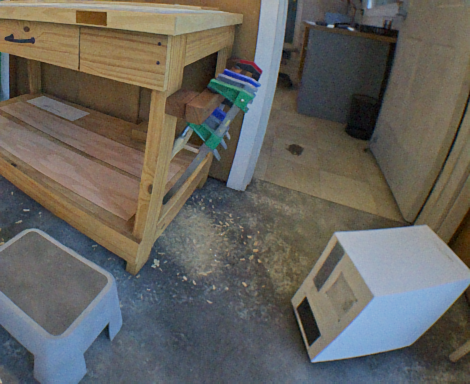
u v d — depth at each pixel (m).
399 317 0.279
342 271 0.404
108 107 1.600
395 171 0.897
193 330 0.546
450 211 0.475
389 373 0.255
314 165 1.234
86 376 0.450
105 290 0.513
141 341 0.534
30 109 1.635
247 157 1.079
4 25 0.917
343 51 1.643
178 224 0.963
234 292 0.640
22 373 0.451
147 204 0.669
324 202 0.945
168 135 0.646
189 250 0.831
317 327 0.406
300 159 1.311
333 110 1.754
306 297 0.494
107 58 0.652
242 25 1.022
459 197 0.454
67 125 1.436
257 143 1.051
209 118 0.705
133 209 0.827
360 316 0.306
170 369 0.451
